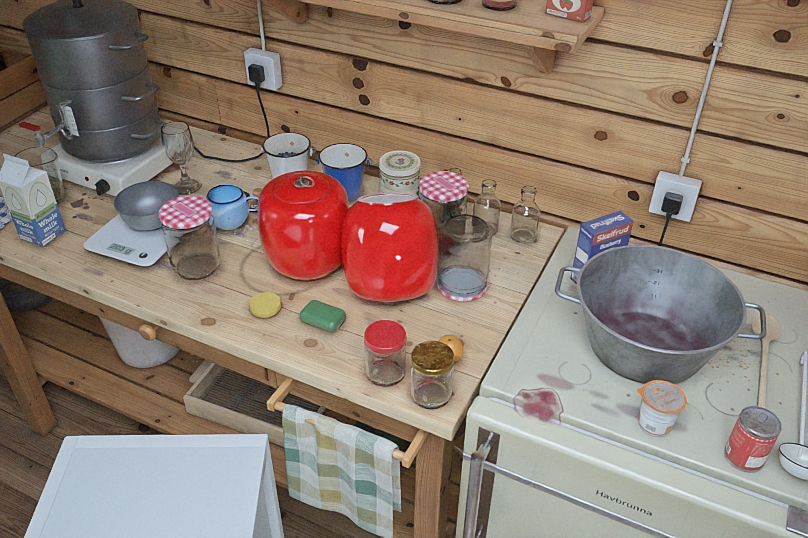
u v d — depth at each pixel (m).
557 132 1.611
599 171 1.636
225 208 1.648
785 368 1.320
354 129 1.855
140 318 1.623
